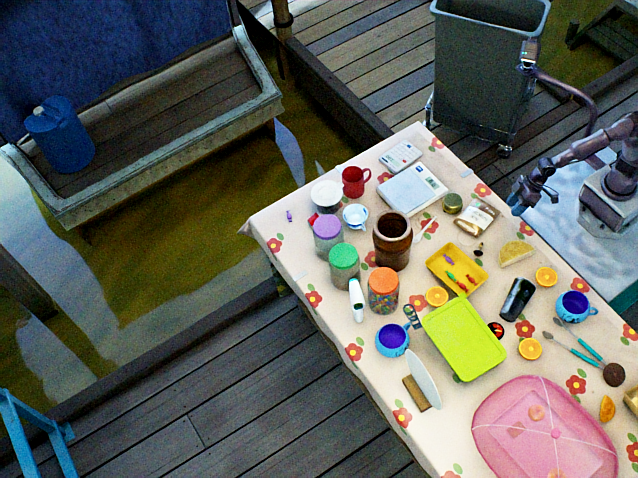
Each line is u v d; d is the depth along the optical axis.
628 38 4.286
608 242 2.292
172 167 3.612
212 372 2.832
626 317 2.780
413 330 2.023
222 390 2.783
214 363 2.855
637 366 1.878
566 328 1.950
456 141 3.441
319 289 2.137
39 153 3.698
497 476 1.741
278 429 2.660
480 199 2.260
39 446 2.702
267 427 2.670
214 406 2.742
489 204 2.244
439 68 3.032
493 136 3.247
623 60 4.177
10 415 2.234
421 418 1.863
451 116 3.251
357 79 3.768
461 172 2.351
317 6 4.203
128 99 3.871
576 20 4.343
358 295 1.938
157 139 3.654
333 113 3.893
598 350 1.920
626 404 1.818
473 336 1.898
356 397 2.707
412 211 2.240
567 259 2.270
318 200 2.243
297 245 2.242
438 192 2.273
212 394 2.774
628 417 1.796
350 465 2.550
